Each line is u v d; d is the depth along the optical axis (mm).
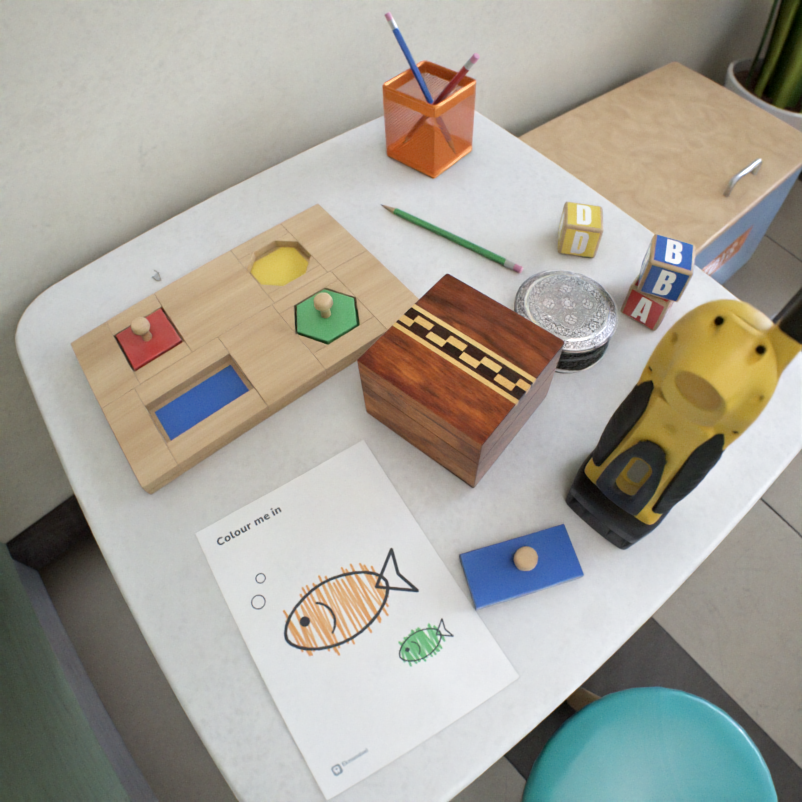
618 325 506
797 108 1114
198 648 372
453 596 389
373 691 358
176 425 453
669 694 520
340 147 645
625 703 518
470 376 392
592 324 459
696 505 418
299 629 378
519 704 352
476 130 658
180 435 439
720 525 409
